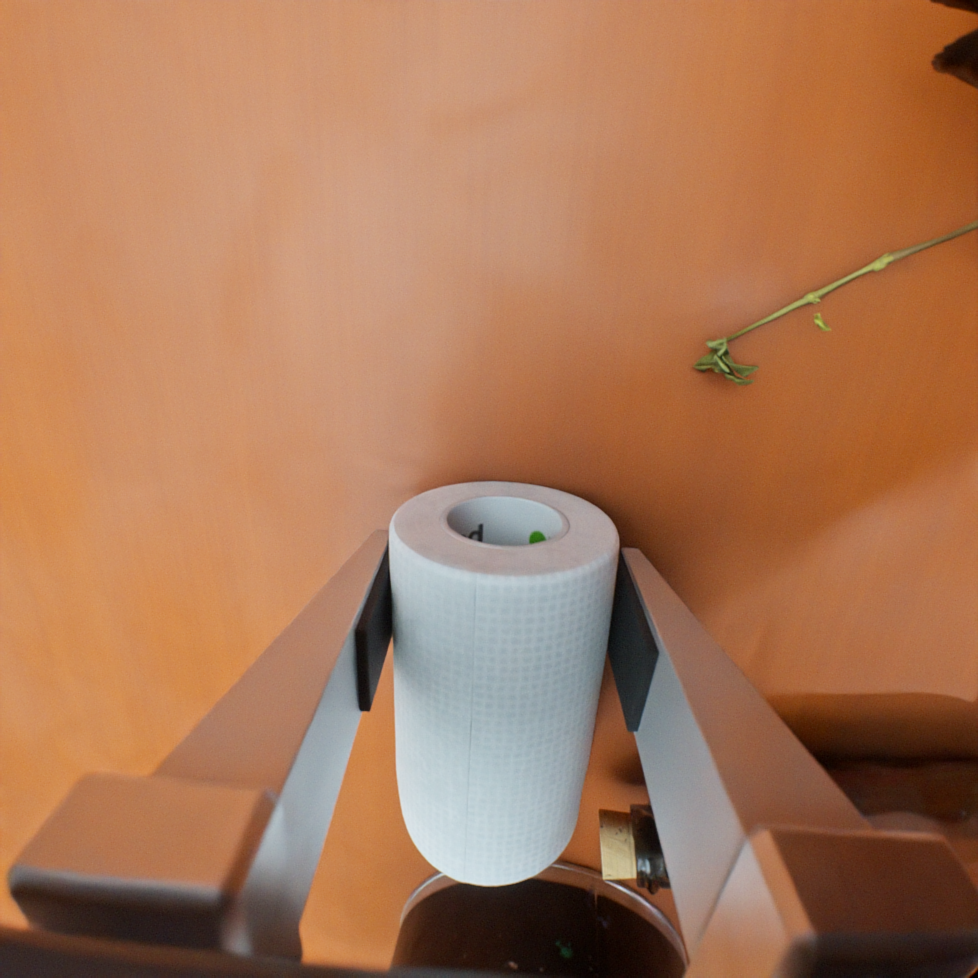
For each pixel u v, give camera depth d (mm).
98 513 145
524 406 117
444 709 94
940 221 94
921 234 95
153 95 105
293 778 60
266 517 137
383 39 96
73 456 139
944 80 86
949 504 111
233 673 158
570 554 90
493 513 114
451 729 95
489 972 140
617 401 113
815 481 113
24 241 120
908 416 106
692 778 69
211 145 107
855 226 96
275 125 104
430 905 167
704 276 102
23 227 119
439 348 115
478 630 86
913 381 103
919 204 93
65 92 107
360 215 108
